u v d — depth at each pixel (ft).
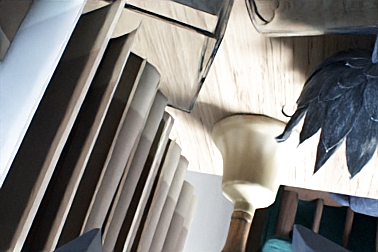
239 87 1.452
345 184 1.738
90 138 0.853
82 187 0.863
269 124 1.526
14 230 0.718
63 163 0.864
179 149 1.216
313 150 1.619
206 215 3.010
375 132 1.059
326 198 3.773
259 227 4.254
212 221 3.171
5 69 0.799
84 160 0.827
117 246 0.996
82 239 0.428
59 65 0.885
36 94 0.696
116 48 0.953
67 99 0.815
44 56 0.744
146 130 1.029
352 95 1.069
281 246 3.608
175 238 1.277
